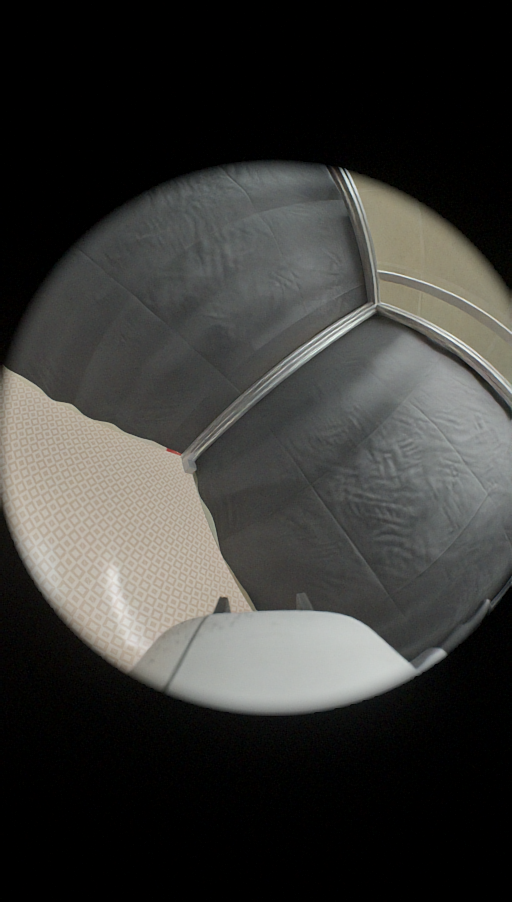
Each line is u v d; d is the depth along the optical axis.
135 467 0.339
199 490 0.507
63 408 0.176
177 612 0.156
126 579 0.137
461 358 0.236
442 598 0.104
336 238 0.209
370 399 0.381
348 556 0.271
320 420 0.417
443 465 0.235
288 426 0.444
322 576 0.273
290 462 0.425
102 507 0.192
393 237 0.278
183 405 0.446
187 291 0.222
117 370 0.248
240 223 0.136
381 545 0.248
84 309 0.102
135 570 0.166
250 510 0.420
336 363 0.461
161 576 0.201
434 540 0.187
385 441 0.318
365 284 0.372
